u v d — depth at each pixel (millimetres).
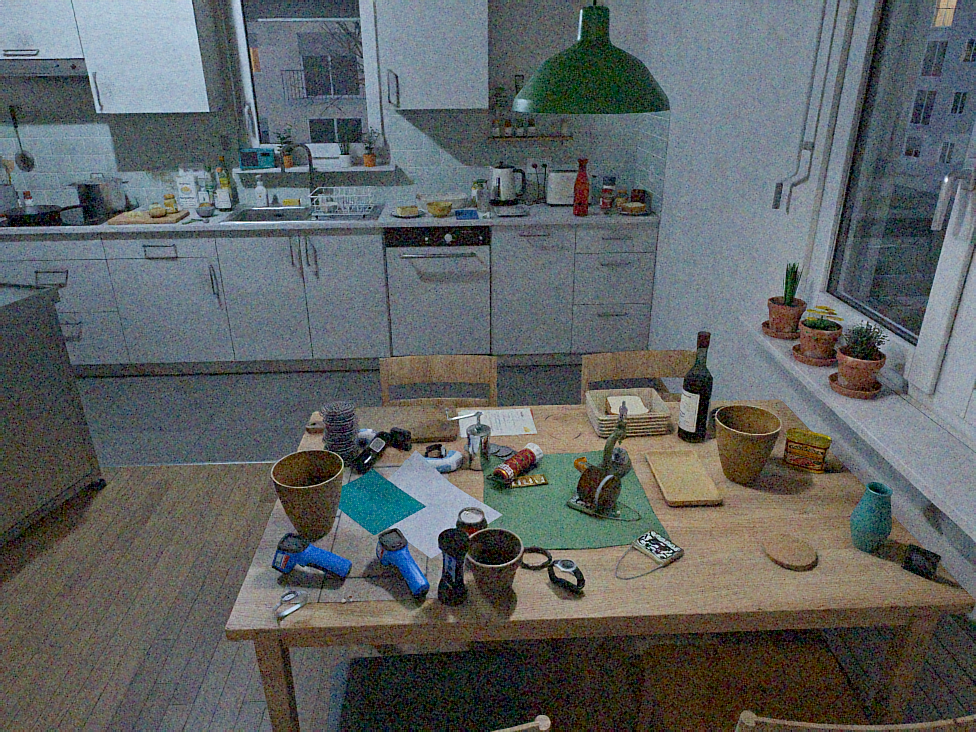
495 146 4130
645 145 3974
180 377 4016
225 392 3825
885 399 1697
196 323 3876
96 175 4108
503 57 3940
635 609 1273
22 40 3501
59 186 4125
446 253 3779
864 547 1409
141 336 3894
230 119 4012
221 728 1885
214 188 4088
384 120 4070
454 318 3932
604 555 1413
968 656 1399
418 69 3627
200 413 3597
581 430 1894
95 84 3564
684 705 1411
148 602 2331
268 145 4082
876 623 1352
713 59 2904
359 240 3724
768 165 2413
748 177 2582
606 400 1939
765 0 2405
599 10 1218
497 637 1329
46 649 2147
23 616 2277
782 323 2063
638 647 2131
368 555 1419
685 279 3336
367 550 1433
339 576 1331
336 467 1493
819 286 2091
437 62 3617
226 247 3711
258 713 1927
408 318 3921
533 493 1618
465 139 4107
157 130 4021
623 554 1415
